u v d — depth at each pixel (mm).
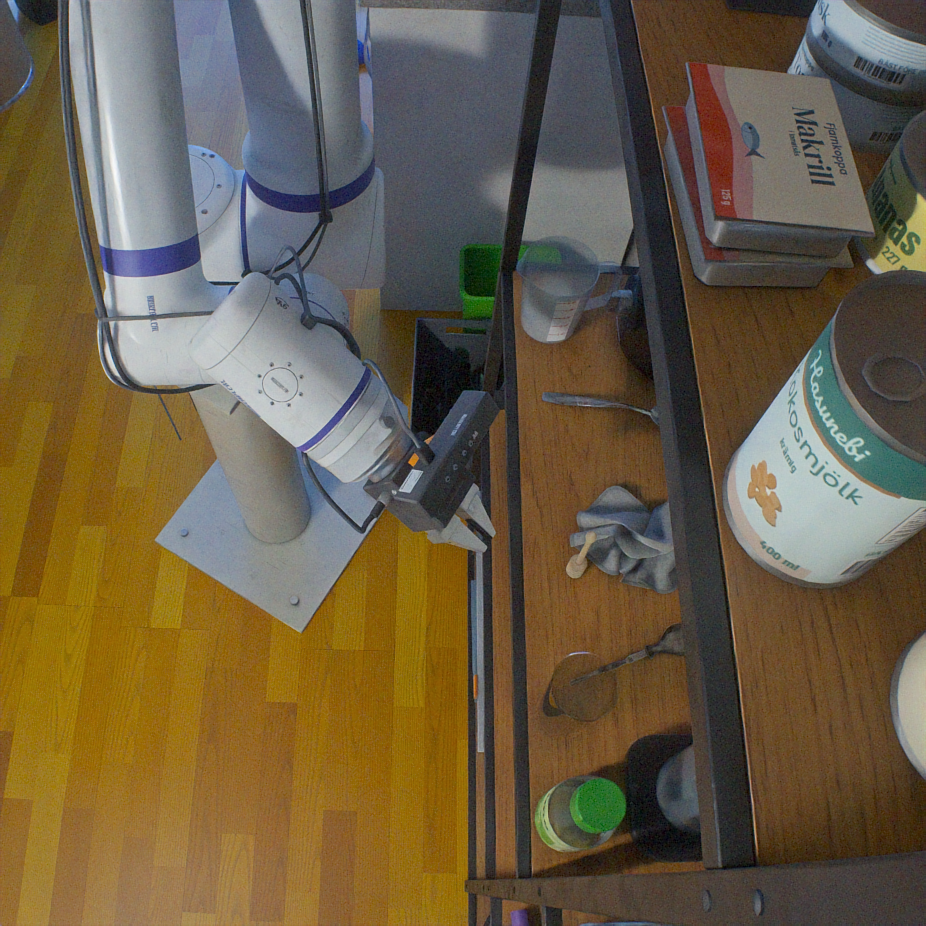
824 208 358
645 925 647
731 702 319
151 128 730
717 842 297
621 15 497
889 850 295
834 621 333
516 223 1090
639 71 474
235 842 1628
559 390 1093
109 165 738
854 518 284
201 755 1699
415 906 1589
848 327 266
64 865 1592
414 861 1626
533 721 911
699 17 500
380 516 1943
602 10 521
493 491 1448
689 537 348
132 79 702
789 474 298
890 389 256
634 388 1099
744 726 315
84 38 682
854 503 278
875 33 392
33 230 2283
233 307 708
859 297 272
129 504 1934
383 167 1752
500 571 1387
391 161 1736
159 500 1941
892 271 272
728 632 331
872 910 185
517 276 1172
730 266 386
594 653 946
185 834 1631
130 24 679
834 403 261
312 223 997
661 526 990
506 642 1336
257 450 1505
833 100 391
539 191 1809
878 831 298
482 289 2037
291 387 733
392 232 1931
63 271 2222
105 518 1917
